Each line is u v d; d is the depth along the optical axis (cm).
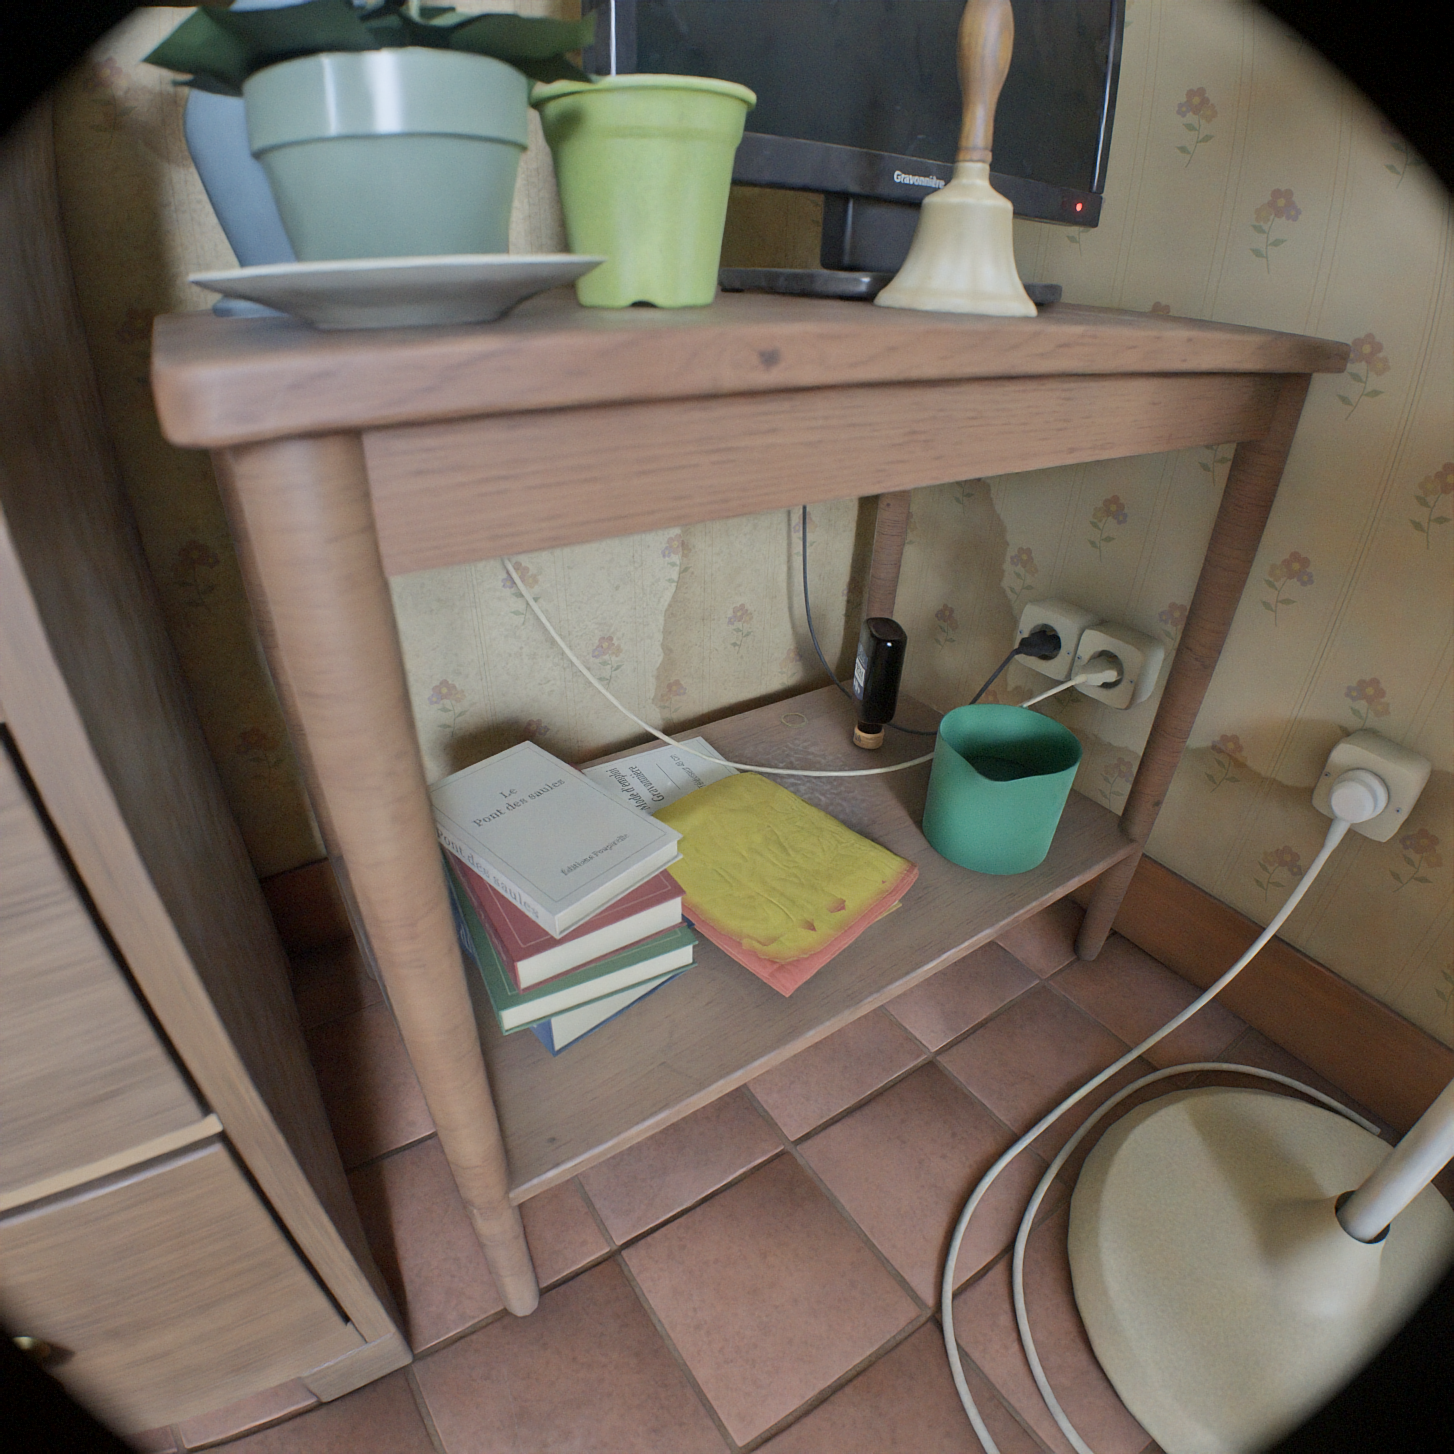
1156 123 58.8
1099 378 40.3
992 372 32.2
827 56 41.2
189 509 58.8
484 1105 39.3
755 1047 53.8
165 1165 30.9
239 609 64.3
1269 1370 44.2
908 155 47.3
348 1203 49.7
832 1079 70.5
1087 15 49.9
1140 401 43.1
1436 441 49.9
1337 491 57.0
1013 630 88.1
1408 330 49.0
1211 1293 49.5
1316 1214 48.9
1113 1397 47.3
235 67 20.1
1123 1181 58.3
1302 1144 59.2
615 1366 50.2
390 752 27.4
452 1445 45.2
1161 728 67.8
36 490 23.9
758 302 39.6
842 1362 50.5
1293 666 63.7
